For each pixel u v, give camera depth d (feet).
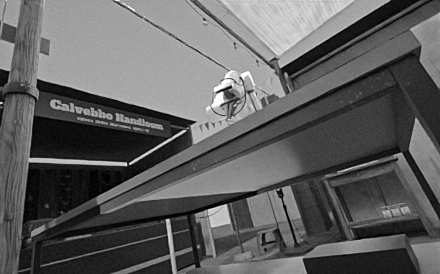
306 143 2.356
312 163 3.775
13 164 2.128
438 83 8.221
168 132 14.660
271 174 3.877
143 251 10.884
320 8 9.935
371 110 1.814
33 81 2.594
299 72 12.691
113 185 19.449
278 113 1.480
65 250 8.662
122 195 2.595
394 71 1.144
